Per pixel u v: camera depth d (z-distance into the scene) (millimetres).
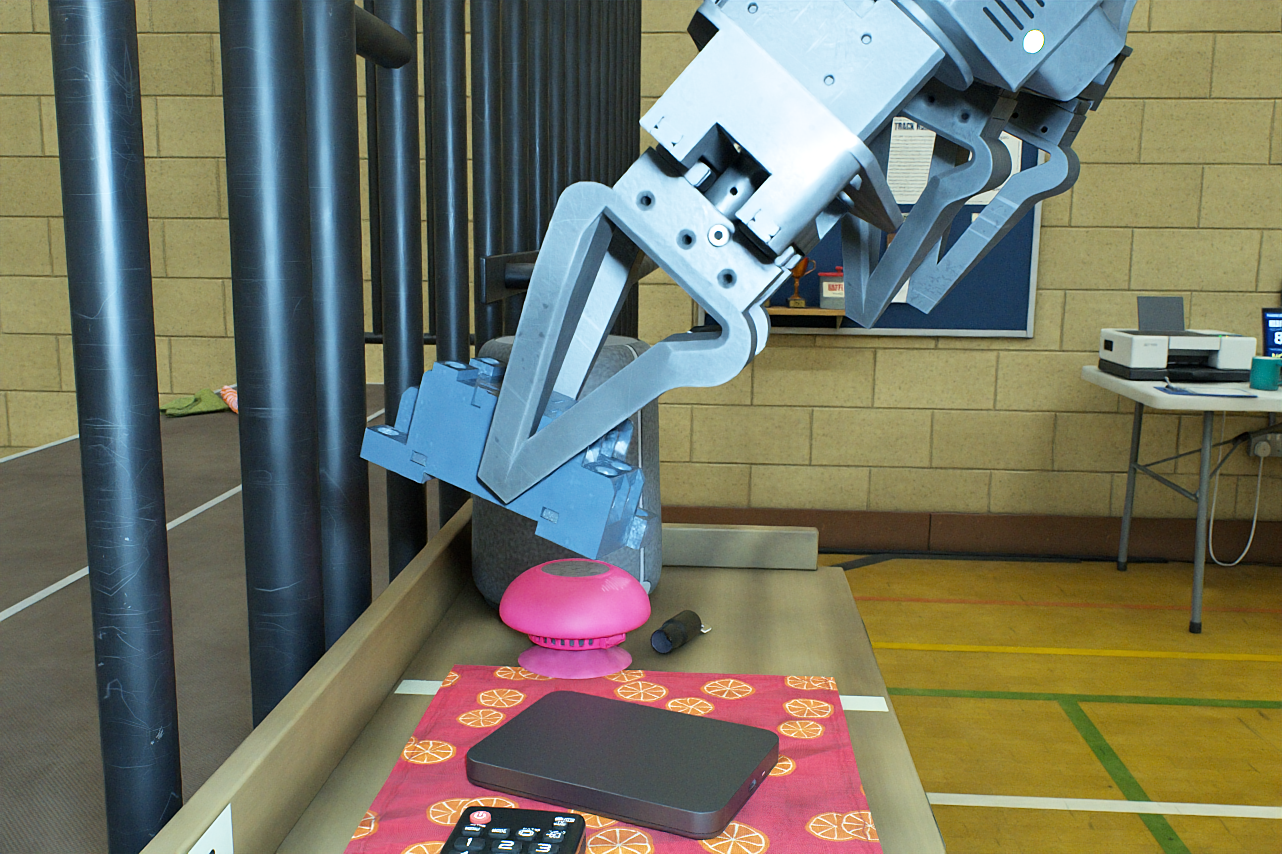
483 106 1077
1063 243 4250
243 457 577
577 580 644
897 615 3736
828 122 209
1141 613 3780
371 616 610
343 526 665
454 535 774
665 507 4495
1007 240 4245
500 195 1098
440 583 734
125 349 416
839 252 4293
